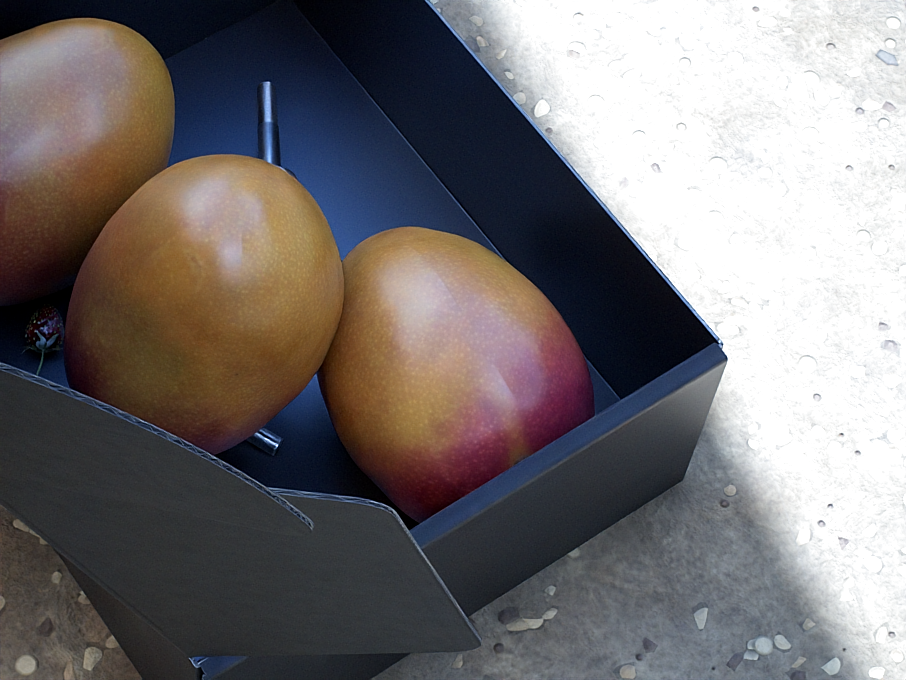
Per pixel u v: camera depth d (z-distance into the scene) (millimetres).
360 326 924
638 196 1077
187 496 558
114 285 886
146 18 1063
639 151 1090
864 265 1066
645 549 988
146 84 966
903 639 975
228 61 1099
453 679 954
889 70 1123
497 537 904
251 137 1079
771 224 1074
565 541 966
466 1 1128
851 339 1046
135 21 1059
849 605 981
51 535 675
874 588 986
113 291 887
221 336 873
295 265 877
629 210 1073
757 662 966
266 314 873
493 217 1041
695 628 972
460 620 736
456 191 1063
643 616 973
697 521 996
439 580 693
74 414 516
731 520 998
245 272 863
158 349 884
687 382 900
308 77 1098
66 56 955
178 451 521
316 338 905
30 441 549
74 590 963
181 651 819
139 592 736
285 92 1093
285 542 660
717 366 905
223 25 1106
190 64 1097
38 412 523
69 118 949
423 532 861
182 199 871
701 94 1109
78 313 910
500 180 1014
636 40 1122
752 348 1041
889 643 974
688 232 1069
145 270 872
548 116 1097
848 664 968
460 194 1061
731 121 1102
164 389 894
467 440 904
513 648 962
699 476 1007
